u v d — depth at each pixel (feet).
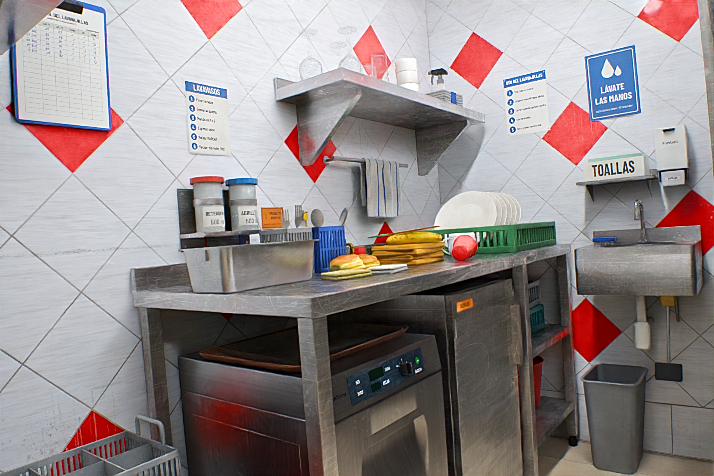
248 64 5.458
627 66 6.695
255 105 5.509
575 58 7.118
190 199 4.799
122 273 4.258
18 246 3.641
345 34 6.804
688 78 6.275
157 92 4.595
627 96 6.719
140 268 4.309
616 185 6.881
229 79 5.248
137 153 4.418
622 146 6.807
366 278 3.967
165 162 4.629
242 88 5.378
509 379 5.551
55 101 3.850
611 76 6.827
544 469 6.538
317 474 3.092
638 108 6.644
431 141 7.910
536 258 6.024
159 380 4.280
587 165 6.675
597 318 7.119
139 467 3.124
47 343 3.761
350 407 3.508
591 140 7.051
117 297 4.212
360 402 3.593
